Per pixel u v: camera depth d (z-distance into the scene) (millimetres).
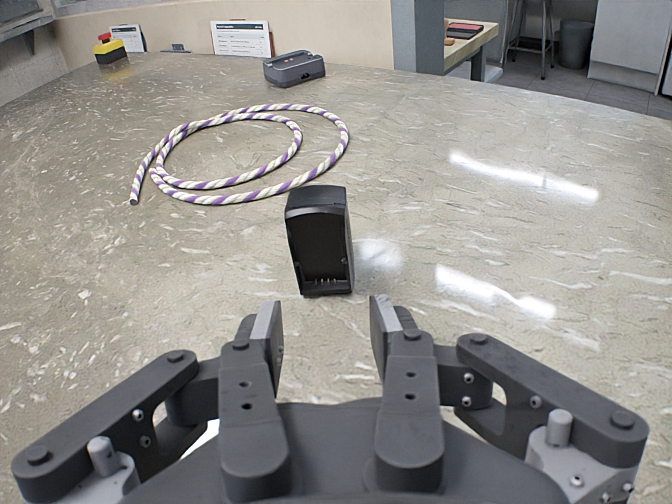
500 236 374
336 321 323
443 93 635
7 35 1397
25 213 512
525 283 329
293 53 772
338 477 74
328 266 330
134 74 960
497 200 415
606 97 2548
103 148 634
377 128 563
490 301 320
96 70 1076
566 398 90
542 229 375
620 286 313
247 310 341
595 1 2866
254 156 541
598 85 2711
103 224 464
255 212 445
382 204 430
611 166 442
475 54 1376
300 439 85
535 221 385
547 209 396
